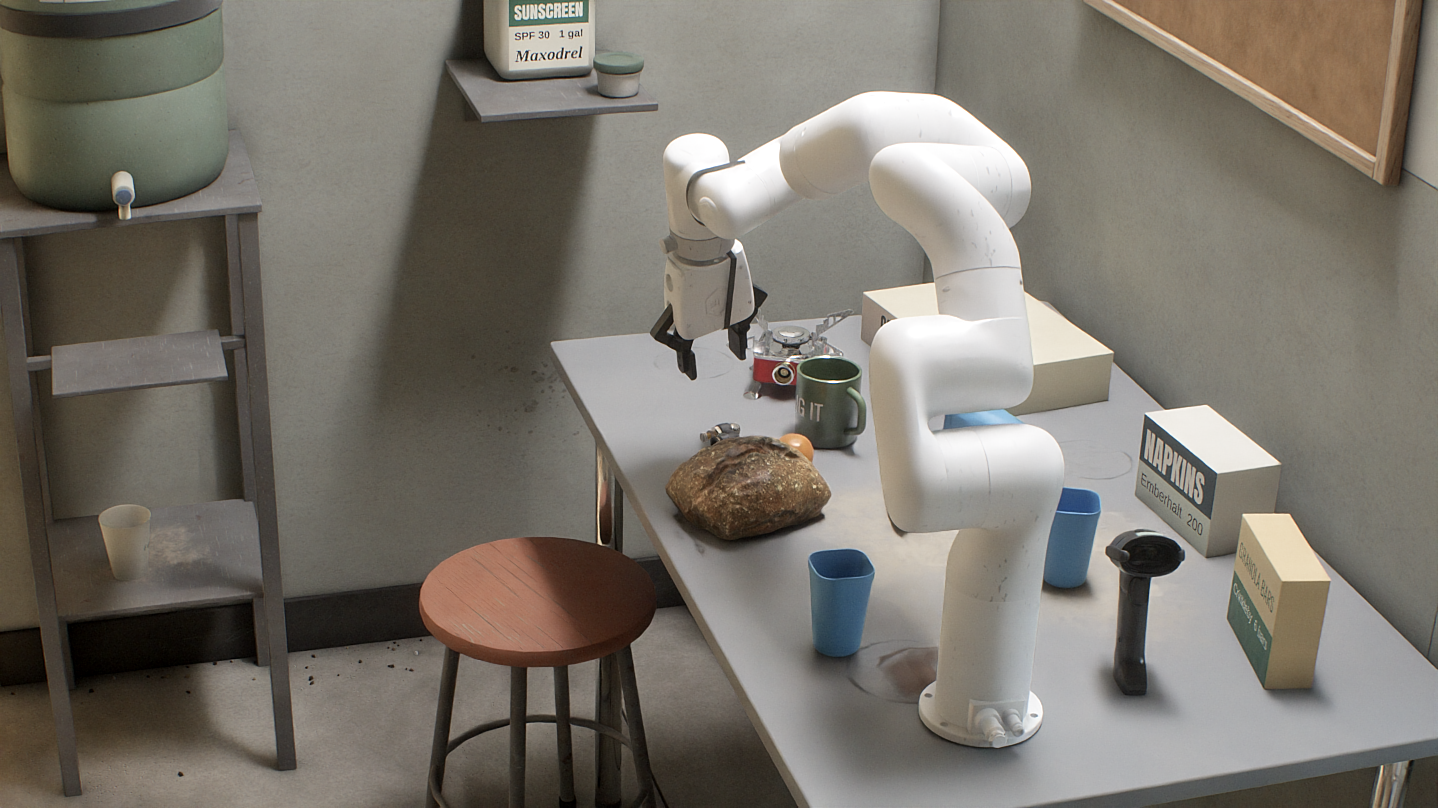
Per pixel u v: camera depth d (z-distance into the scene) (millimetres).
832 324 2934
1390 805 2307
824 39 3469
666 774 3434
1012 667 2152
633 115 3445
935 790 2111
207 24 2913
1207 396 2789
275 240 3382
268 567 3241
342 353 3505
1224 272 2702
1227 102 2633
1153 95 2821
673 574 2500
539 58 3195
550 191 3470
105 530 3249
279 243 3387
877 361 2065
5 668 3589
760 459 2535
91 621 3602
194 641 3664
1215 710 2245
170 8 2837
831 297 3696
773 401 2884
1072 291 3149
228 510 3501
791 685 2272
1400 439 2357
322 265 3424
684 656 3745
